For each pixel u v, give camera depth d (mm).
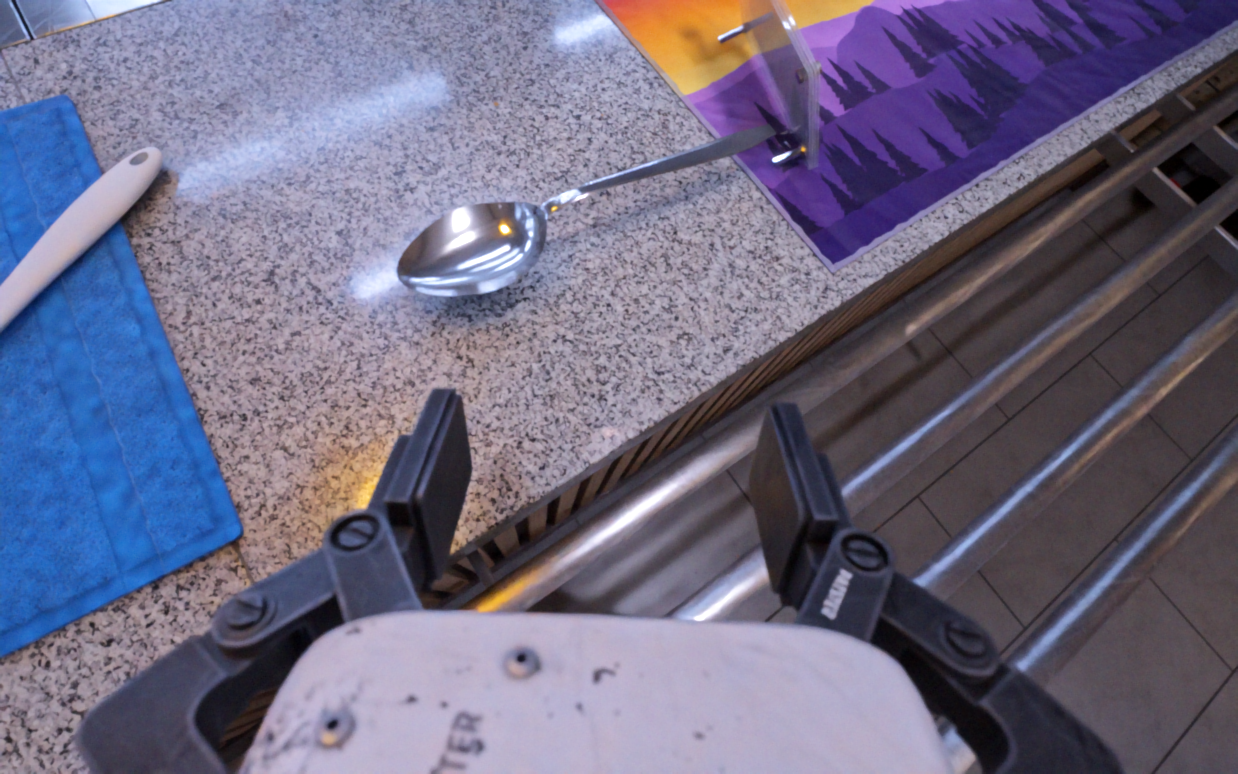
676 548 1096
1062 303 1414
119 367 324
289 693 85
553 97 437
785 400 437
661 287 389
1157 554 428
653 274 392
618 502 400
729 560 1100
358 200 385
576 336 369
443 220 345
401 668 88
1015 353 481
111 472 304
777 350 407
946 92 488
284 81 412
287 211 376
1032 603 1140
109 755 90
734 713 83
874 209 433
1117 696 1096
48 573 285
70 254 333
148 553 293
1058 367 1346
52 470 301
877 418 1243
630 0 482
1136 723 1082
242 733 792
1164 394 483
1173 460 1293
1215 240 595
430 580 140
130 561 291
